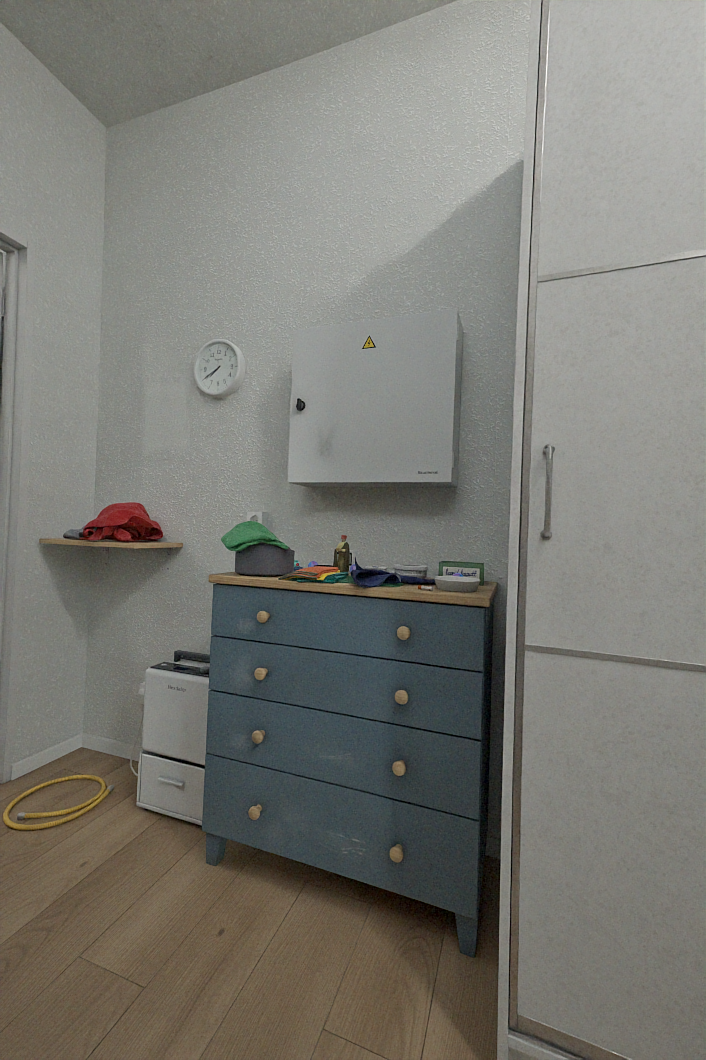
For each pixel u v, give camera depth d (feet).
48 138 5.968
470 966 3.489
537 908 2.763
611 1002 2.625
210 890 4.101
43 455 5.971
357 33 5.357
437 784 3.606
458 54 4.993
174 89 6.116
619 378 2.678
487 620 3.783
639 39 2.697
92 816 5.071
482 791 3.722
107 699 6.494
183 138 6.260
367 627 3.837
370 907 3.978
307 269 5.563
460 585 3.697
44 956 3.473
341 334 4.851
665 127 2.638
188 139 6.231
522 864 2.796
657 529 2.594
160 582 6.226
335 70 5.495
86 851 4.542
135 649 6.345
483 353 4.817
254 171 5.857
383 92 5.279
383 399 4.671
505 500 4.703
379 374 4.692
